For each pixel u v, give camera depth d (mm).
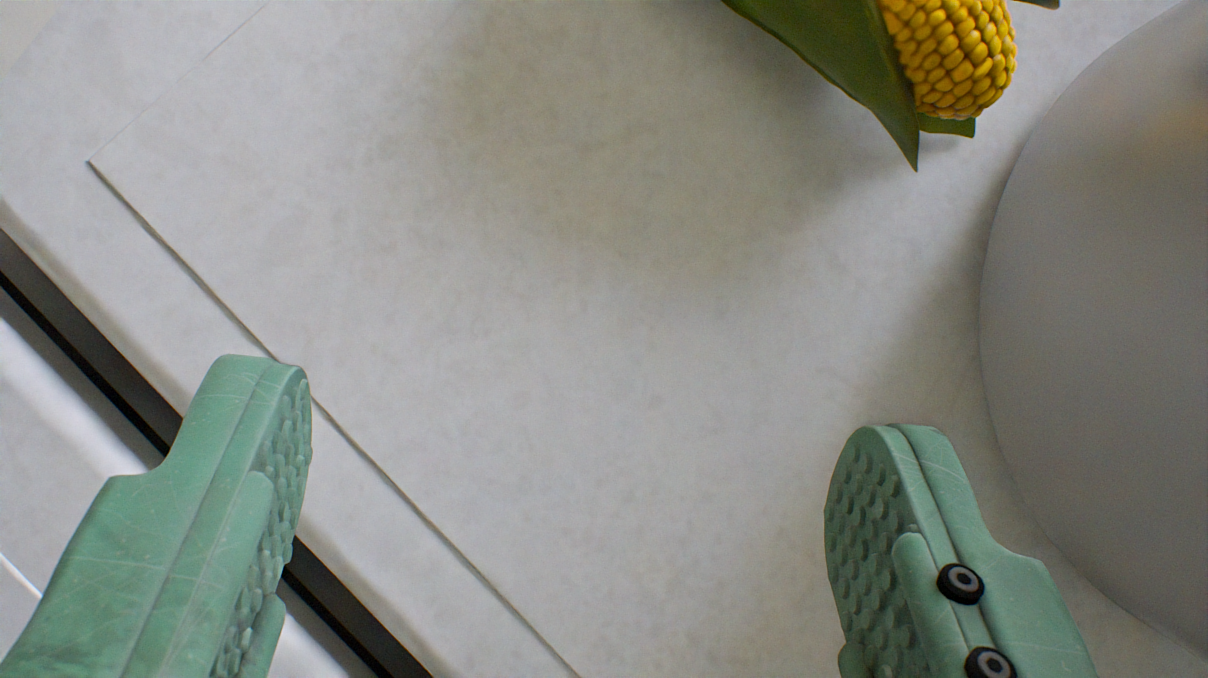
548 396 273
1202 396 174
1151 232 192
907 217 283
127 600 84
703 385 277
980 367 285
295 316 266
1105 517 226
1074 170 235
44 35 261
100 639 80
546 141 273
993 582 101
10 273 306
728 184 278
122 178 262
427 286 270
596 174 274
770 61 279
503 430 272
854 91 252
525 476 273
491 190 271
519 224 272
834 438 281
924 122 272
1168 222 187
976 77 238
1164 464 191
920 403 284
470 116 271
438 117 270
